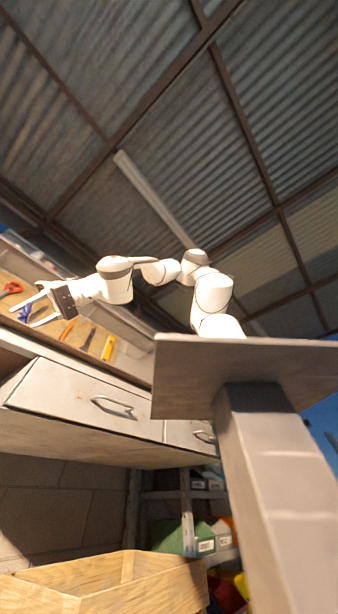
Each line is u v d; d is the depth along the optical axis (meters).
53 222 1.922
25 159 1.637
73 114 1.474
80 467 0.937
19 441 0.540
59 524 0.770
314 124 1.588
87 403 0.472
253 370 0.285
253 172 1.787
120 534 0.906
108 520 0.901
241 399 0.290
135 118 1.397
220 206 1.969
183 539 0.830
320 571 0.160
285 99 1.482
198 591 0.561
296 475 0.215
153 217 1.998
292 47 1.315
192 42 1.187
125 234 2.095
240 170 1.772
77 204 1.877
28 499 0.744
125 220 2.011
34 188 1.779
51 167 1.680
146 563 0.709
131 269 0.570
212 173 1.777
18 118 1.469
